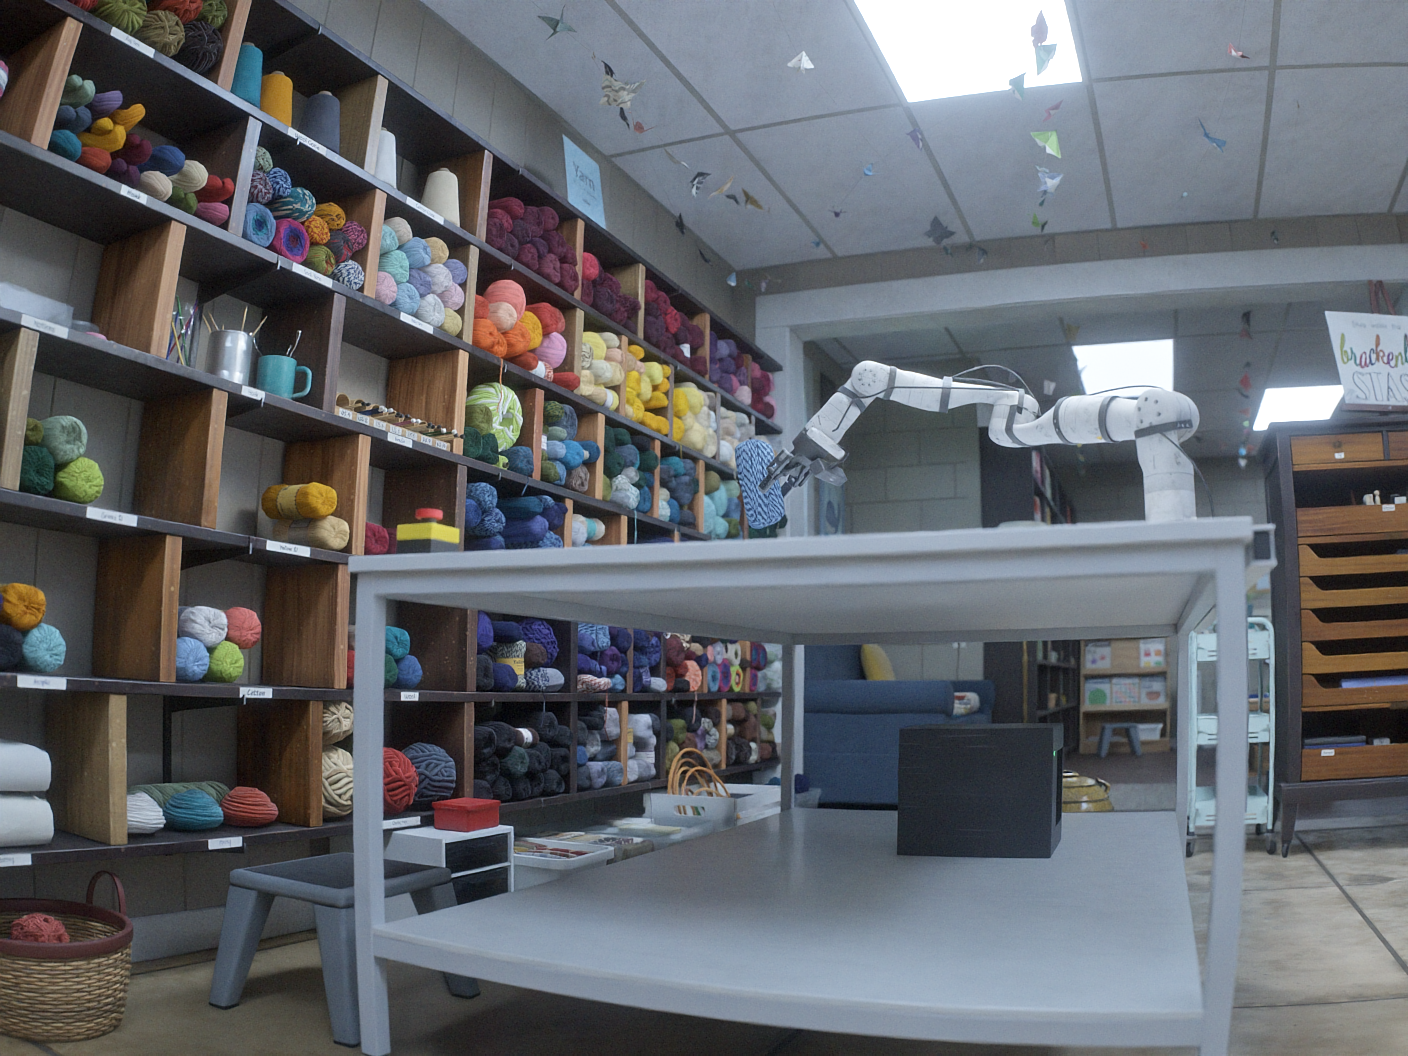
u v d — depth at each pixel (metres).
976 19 2.795
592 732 3.064
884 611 2.200
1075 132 3.429
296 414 2.037
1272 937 2.064
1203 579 1.349
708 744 3.817
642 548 1.340
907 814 2.234
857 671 5.579
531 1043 1.595
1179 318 5.236
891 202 4.091
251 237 1.912
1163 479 1.782
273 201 2.024
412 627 2.602
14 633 1.411
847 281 4.657
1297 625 3.112
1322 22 2.554
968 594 1.778
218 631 1.821
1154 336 5.549
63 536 1.733
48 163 1.450
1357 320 3.362
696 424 3.803
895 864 2.112
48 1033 1.254
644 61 3.105
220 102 1.826
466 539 2.683
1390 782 2.892
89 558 1.788
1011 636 2.947
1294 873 2.745
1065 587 1.649
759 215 4.253
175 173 1.733
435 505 2.539
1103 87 3.113
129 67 1.653
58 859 1.424
